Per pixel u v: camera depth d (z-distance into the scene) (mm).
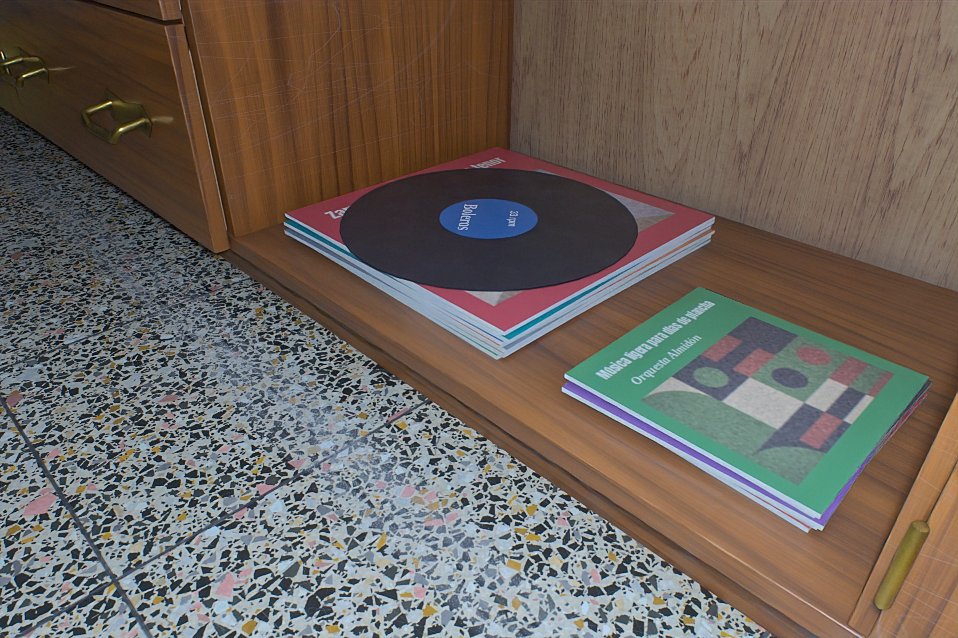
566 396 503
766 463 420
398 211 716
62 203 1034
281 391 649
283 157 731
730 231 747
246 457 574
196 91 652
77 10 756
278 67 689
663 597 462
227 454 577
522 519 518
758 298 624
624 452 453
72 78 860
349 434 598
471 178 798
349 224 688
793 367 504
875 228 667
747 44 689
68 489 543
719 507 413
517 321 537
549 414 486
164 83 658
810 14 638
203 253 894
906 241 652
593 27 808
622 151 844
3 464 566
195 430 602
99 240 926
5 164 1178
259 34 662
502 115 941
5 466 564
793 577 371
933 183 618
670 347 526
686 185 798
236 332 735
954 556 272
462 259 624
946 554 274
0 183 1103
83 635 437
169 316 762
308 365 685
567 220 698
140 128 747
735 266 677
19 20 933
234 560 486
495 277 595
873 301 620
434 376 540
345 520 517
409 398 641
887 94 618
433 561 486
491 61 888
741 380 491
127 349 707
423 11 785
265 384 658
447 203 735
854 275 662
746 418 456
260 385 657
